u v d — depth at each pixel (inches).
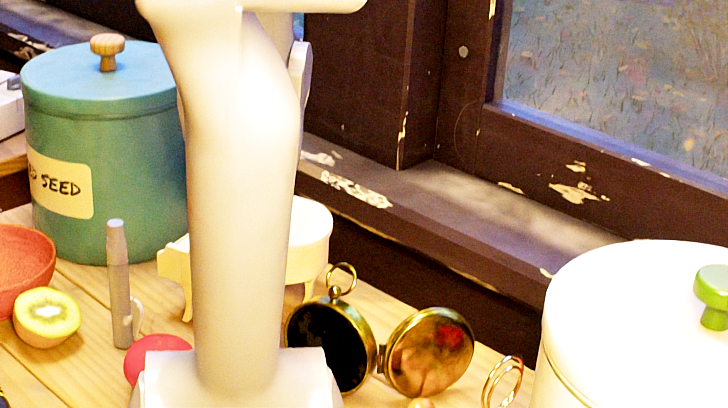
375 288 36.81
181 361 21.70
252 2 11.66
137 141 35.03
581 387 19.41
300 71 25.19
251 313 17.95
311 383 22.02
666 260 23.46
